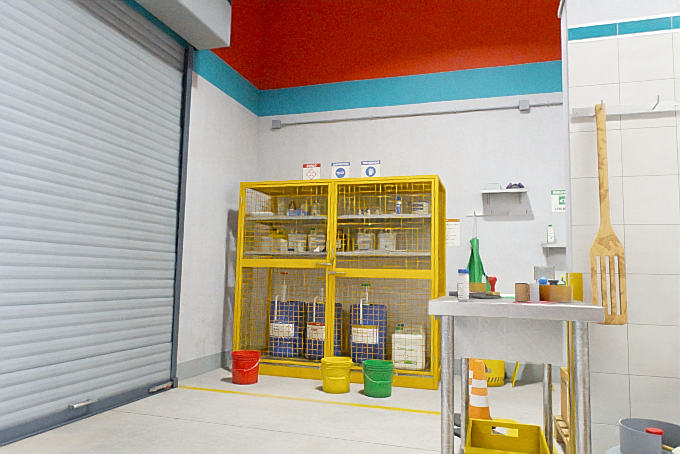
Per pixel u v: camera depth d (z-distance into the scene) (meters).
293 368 4.652
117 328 3.555
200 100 4.738
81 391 3.231
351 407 3.635
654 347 1.934
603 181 1.969
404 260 5.226
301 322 5.200
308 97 5.749
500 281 4.919
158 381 3.978
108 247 3.510
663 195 1.977
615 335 1.978
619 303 1.985
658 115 2.011
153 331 3.931
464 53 5.254
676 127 1.987
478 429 2.191
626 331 1.968
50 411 3.002
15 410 2.786
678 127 1.985
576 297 2.030
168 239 4.151
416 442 2.892
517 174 4.972
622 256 1.903
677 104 1.978
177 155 4.309
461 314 1.365
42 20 3.035
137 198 3.806
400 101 5.412
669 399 1.902
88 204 3.333
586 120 2.090
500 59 5.135
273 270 5.640
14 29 2.855
